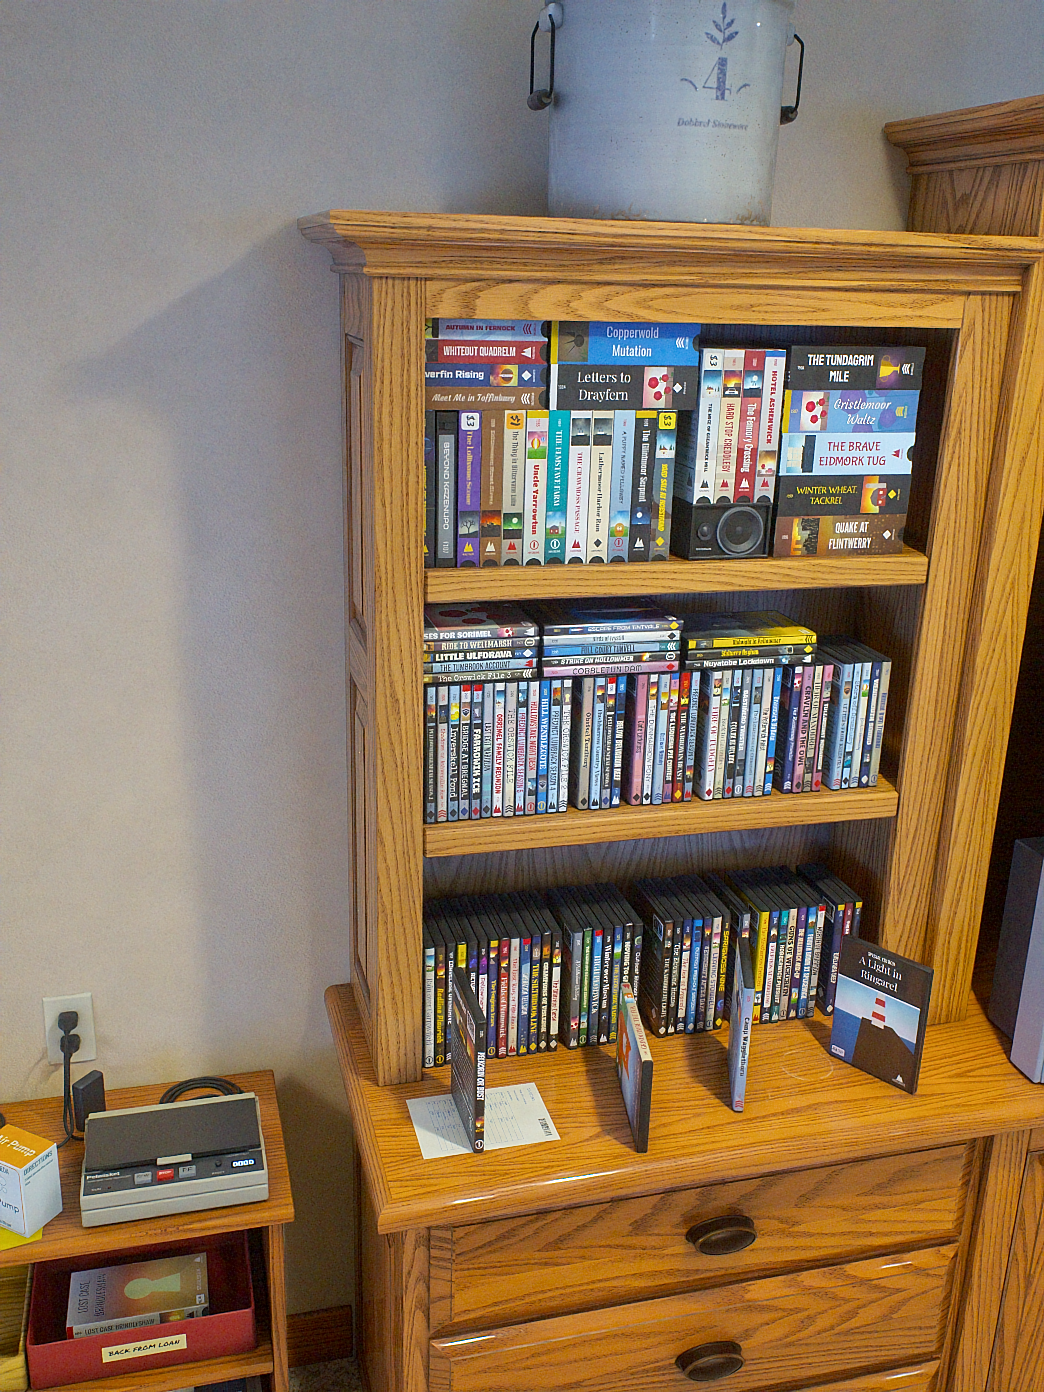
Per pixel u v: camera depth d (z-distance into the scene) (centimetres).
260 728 187.9
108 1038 196.7
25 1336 177.9
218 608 181.0
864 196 187.1
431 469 156.5
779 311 158.7
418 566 156.7
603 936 183.5
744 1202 173.6
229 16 159.1
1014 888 189.5
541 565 163.4
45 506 170.9
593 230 144.7
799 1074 183.4
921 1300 188.3
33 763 180.9
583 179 152.0
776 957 192.3
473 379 154.6
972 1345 194.1
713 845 212.2
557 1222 166.3
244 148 164.0
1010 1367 198.4
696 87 145.2
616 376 158.8
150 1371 180.2
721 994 191.8
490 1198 158.3
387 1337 183.8
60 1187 176.1
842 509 172.3
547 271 149.0
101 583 175.8
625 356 158.4
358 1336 219.7
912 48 182.3
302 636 185.4
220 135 162.9
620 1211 168.5
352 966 198.6
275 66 162.1
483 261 146.9
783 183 183.4
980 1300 191.5
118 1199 168.1
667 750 176.9
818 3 177.0
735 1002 179.0
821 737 182.5
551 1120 171.9
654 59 144.4
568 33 149.6
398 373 149.0
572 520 163.1
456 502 159.3
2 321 162.9
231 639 182.8
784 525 170.8
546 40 169.4
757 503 168.5
